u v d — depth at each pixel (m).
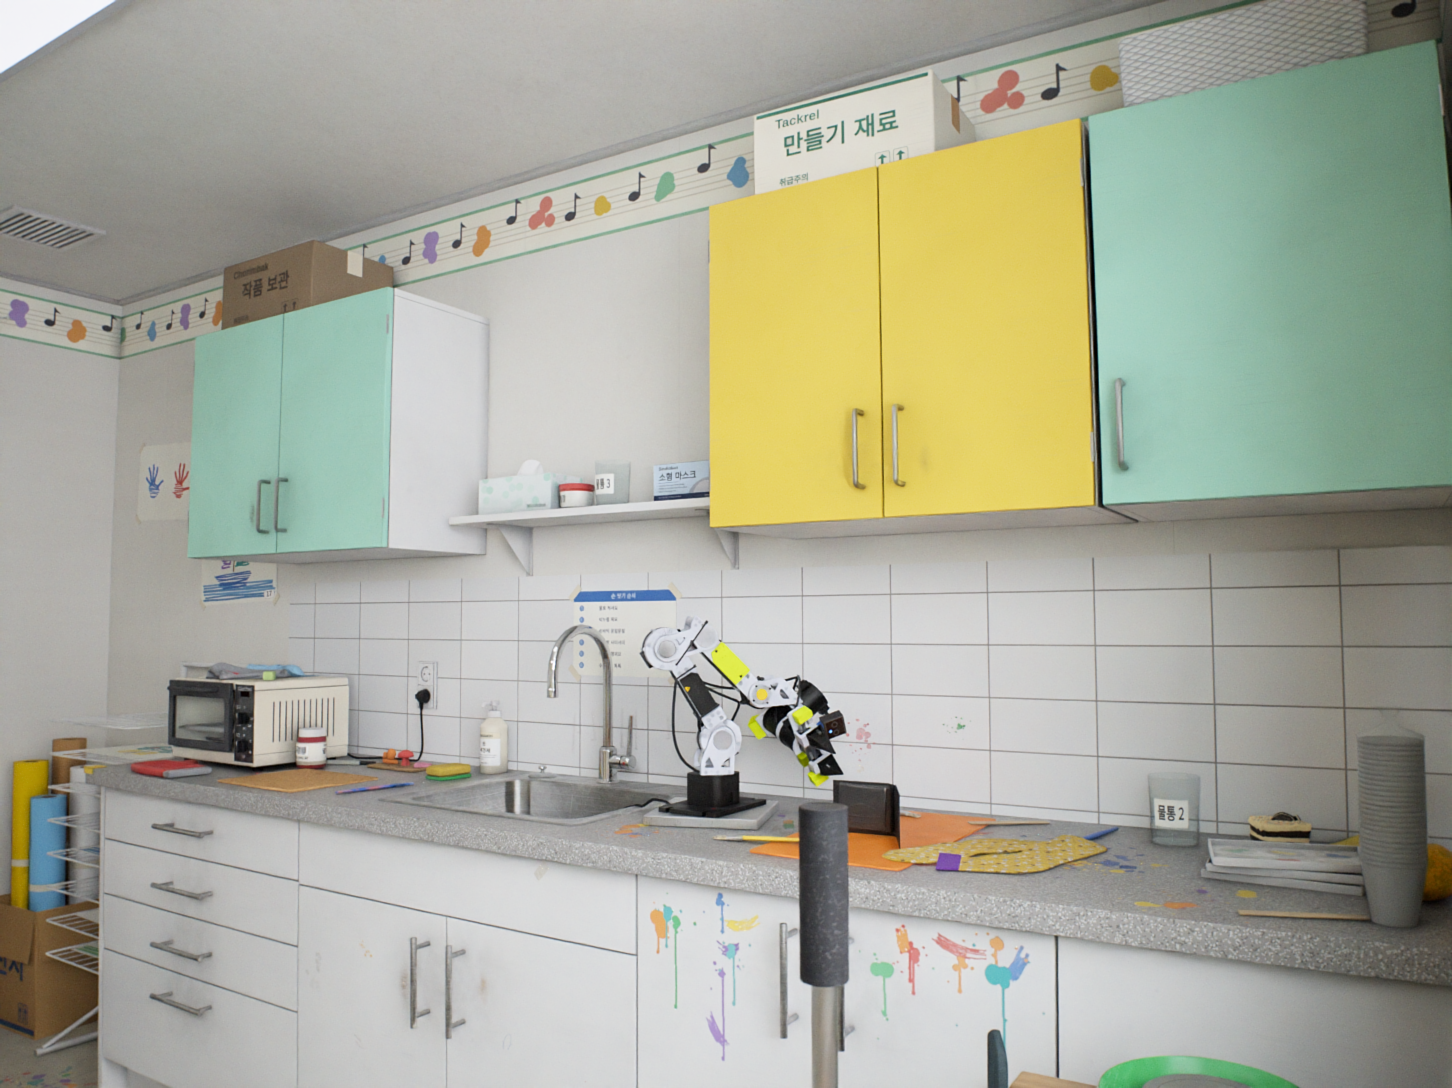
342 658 3.016
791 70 2.222
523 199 2.760
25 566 3.482
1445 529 1.657
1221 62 1.610
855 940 1.550
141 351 3.705
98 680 3.675
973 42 2.097
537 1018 1.857
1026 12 1.998
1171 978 1.320
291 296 2.778
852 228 1.867
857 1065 1.536
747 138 2.403
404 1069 2.025
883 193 1.839
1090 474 1.627
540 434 2.680
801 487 1.891
